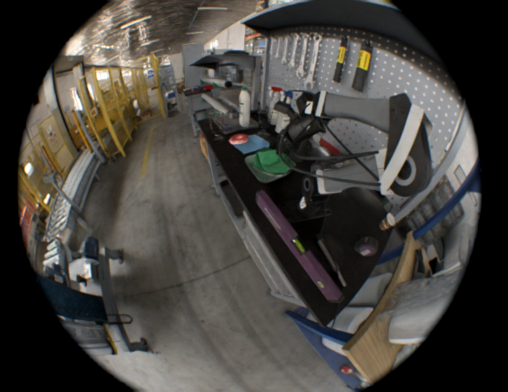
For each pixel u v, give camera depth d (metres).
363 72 0.246
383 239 0.331
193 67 1.903
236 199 1.264
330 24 0.212
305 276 0.290
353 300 0.465
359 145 0.466
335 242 0.349
